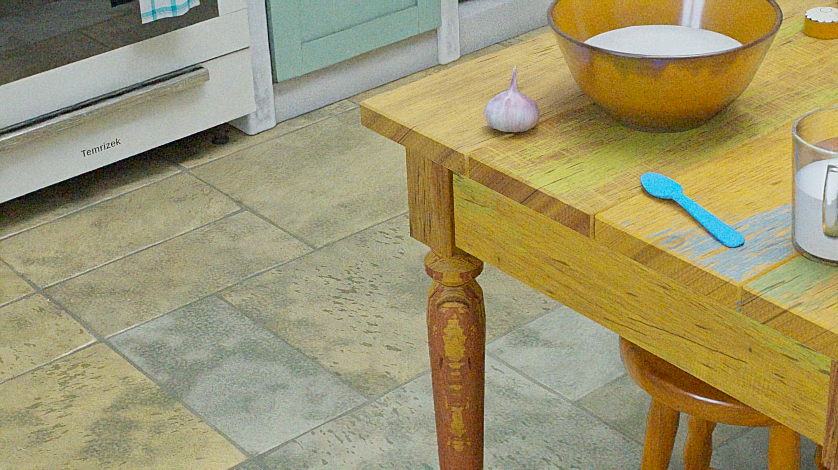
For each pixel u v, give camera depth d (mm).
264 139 3566
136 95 3243
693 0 1823
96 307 2968
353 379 2726
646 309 1637
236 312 2932
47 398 2715
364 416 2630
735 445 2518
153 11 3157
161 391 2719
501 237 1790
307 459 2536
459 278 1904
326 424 2615
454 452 2032
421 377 2722
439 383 1988
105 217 3276
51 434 2623
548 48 1955
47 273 3086
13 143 3100
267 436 2593
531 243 1751
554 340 2804
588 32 1809
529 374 2717
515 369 2734
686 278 1509
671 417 1987
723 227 1534
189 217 3260
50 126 3140
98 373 2775
